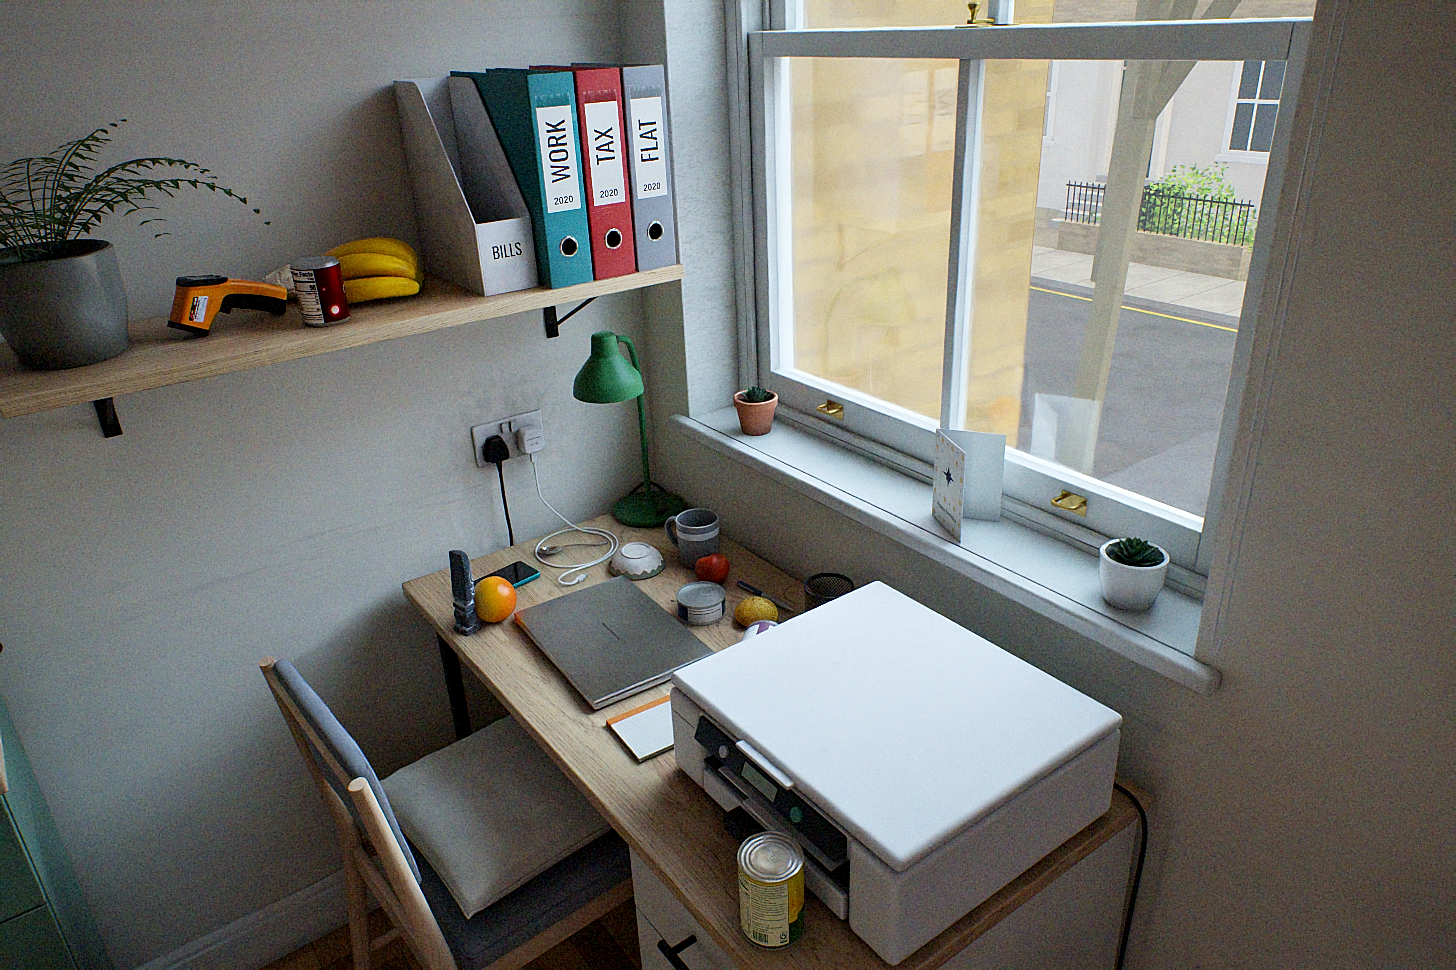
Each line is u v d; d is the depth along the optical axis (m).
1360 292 0.990
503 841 1.544
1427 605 1.023
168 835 1.861
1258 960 1.313
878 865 1.074
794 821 1.162
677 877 1.247
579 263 1.654
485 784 1.644
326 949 2.083
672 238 1.744
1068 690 1.290
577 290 1.660
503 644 1.726
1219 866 1.319
